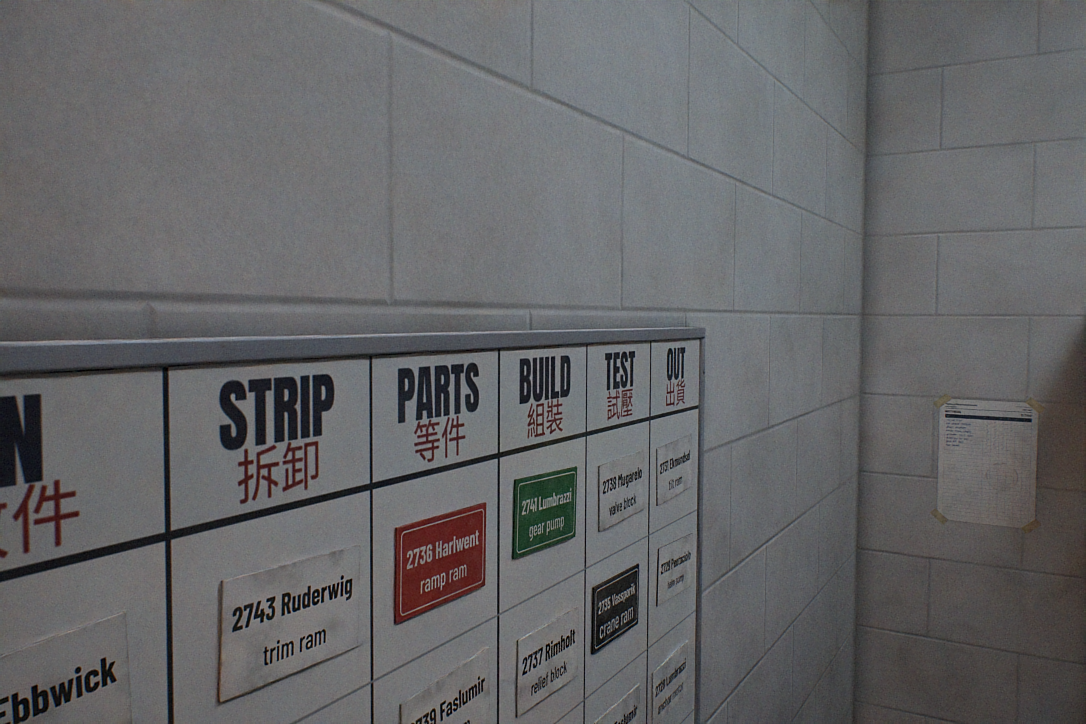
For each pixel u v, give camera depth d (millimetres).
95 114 446
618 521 953
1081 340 1993
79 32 438
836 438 2004
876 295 2213
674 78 1109
